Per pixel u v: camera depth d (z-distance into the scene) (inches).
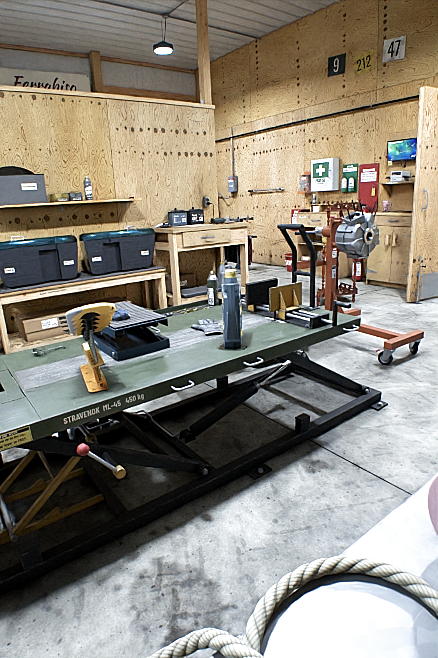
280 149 257.29
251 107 268.90
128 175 154.63
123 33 232.07
